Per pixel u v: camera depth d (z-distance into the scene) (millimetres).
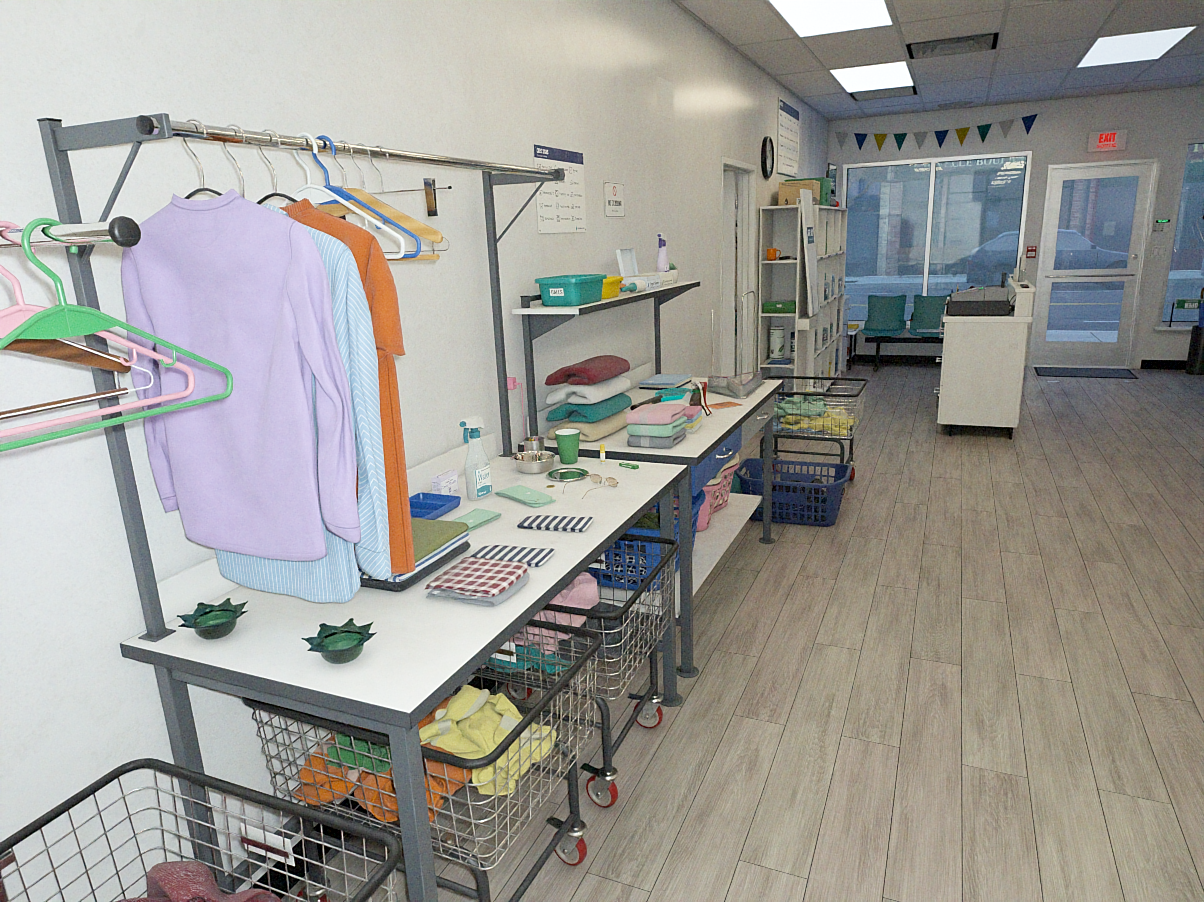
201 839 1688
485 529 2103
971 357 5925
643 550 3375
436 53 2377
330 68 1989
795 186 6555
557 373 2942
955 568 3792
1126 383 7809
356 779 1787
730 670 2990
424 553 1779
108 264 1505
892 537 4201
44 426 952
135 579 1601
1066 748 2474
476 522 2122
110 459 1490
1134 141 8041
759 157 6191
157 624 1578
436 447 2518
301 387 1333
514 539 2024
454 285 2546
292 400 1340
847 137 9077
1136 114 7979
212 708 1797
